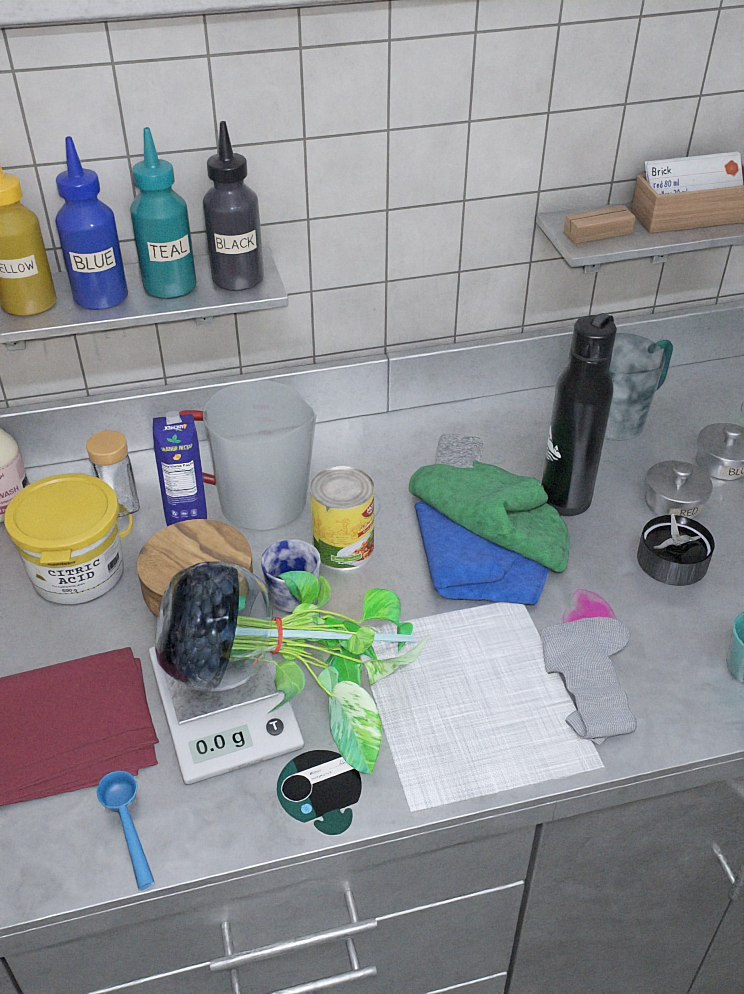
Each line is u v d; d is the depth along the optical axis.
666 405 1.488
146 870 0.946
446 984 1.297
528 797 1.016
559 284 1.427
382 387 1.442
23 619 1.184
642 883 1.249
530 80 1.224
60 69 1.085
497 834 1.080
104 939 1.013
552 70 1.223
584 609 1.198
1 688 1.097
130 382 1.354
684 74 1.270
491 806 1.009
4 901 0.938
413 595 1.213
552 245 1.382
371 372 1.420
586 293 1.449
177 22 1.084
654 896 1.283
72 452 1.381
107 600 1.206
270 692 1.073
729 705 1.099
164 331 1.317
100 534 1.146
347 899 1.070
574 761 1.045
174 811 1.004
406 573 1.239
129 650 1.137
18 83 1.084
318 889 1.059
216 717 1.056
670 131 1.316
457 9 1.149
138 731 1.063
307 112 1.180
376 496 1.341
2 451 1.248
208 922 1.044
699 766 1.056
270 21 1.107
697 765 1.053
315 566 1.196
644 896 1.276
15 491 1.283
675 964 1.450
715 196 1.289
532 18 1.177
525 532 1.221
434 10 1.143
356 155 1.229
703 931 1.397
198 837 0.984
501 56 1.196
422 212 1.300
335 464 1.388
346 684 1.049
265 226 1.258
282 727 1.050
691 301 1.507
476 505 1.233
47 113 1.110
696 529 1.257
